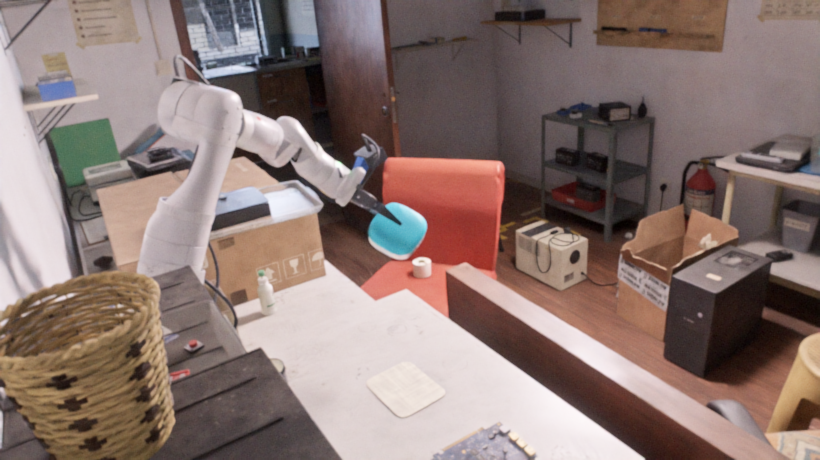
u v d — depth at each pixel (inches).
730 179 100.60
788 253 101.08
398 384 50.16
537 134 170.48
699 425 40.45
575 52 149.65
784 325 101.85
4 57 70.89
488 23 157.36
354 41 127.99
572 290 118.96
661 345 99.53
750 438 38.94
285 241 67.59
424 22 159.12
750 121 116.37
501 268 130.26
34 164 64.12
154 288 12.70
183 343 19.70
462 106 175.08
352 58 131.12
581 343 50.51
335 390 50.22
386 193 94.61
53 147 118.23
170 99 32.47
